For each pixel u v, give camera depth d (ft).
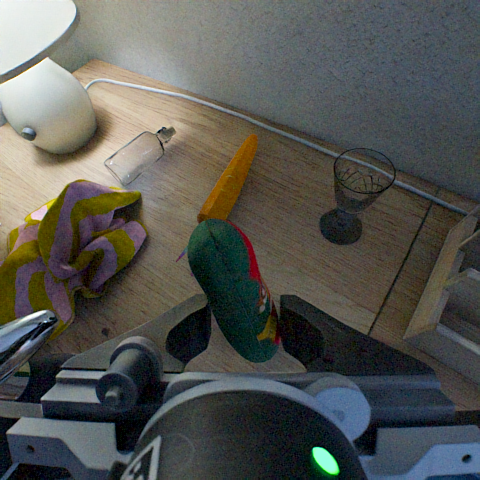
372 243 0.910
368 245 0.909
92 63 1.703
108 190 0.989
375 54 0.817
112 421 0.253
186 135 1.265
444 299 0.678
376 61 0.831
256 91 1.224
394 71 0.822
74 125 1.192
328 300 0.842
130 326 0.878
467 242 0.697
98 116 1.422
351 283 0.857
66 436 0.232
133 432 0.250
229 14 0.999
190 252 0.325
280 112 1.238
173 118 1.334
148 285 0.938
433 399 0.254
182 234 1.016
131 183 1.167
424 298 0.774
